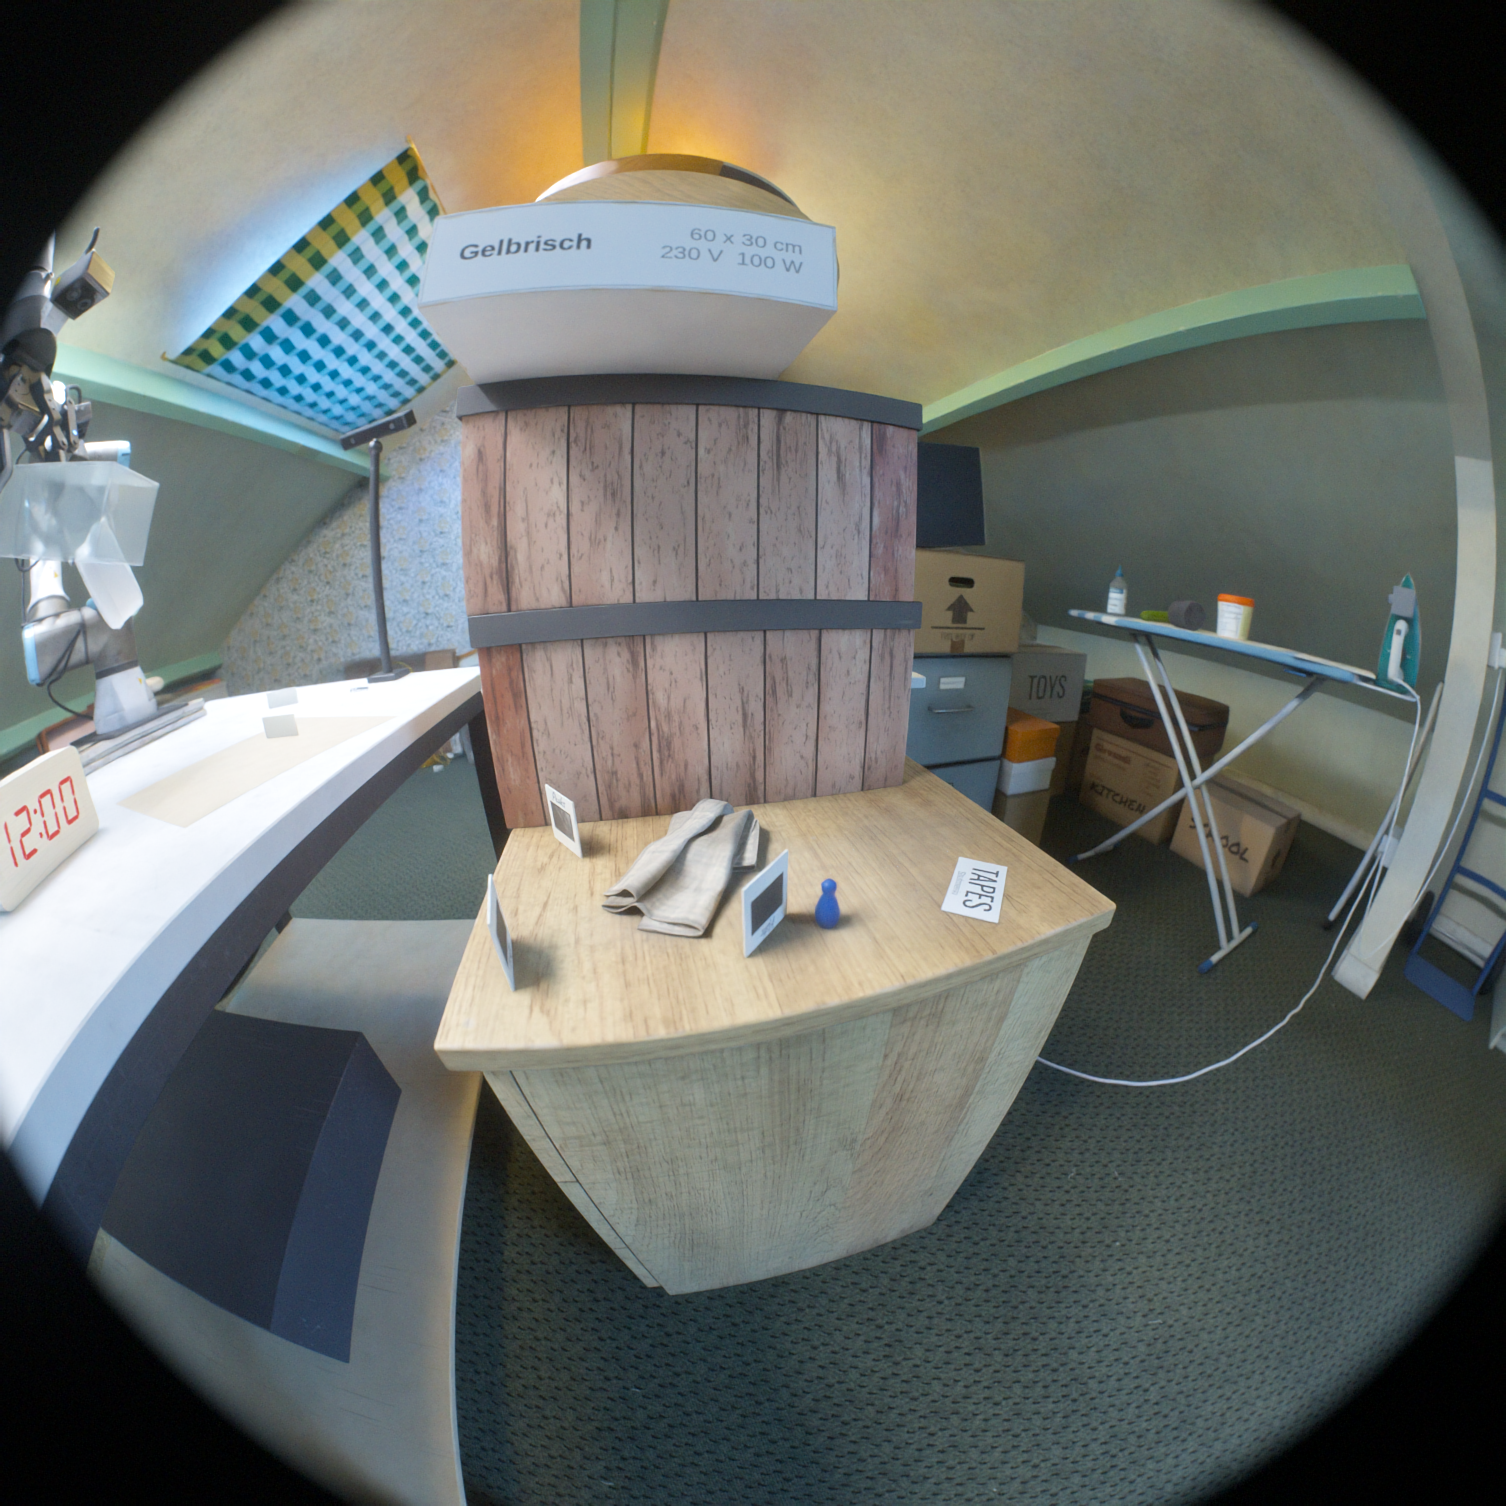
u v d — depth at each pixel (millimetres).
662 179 220
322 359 972
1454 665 442
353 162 403
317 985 626
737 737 446
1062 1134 638
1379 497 620
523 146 737
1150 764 1604
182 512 942
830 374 2075
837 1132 314
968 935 288
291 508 1664
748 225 202
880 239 1096
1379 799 1189
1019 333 1197
